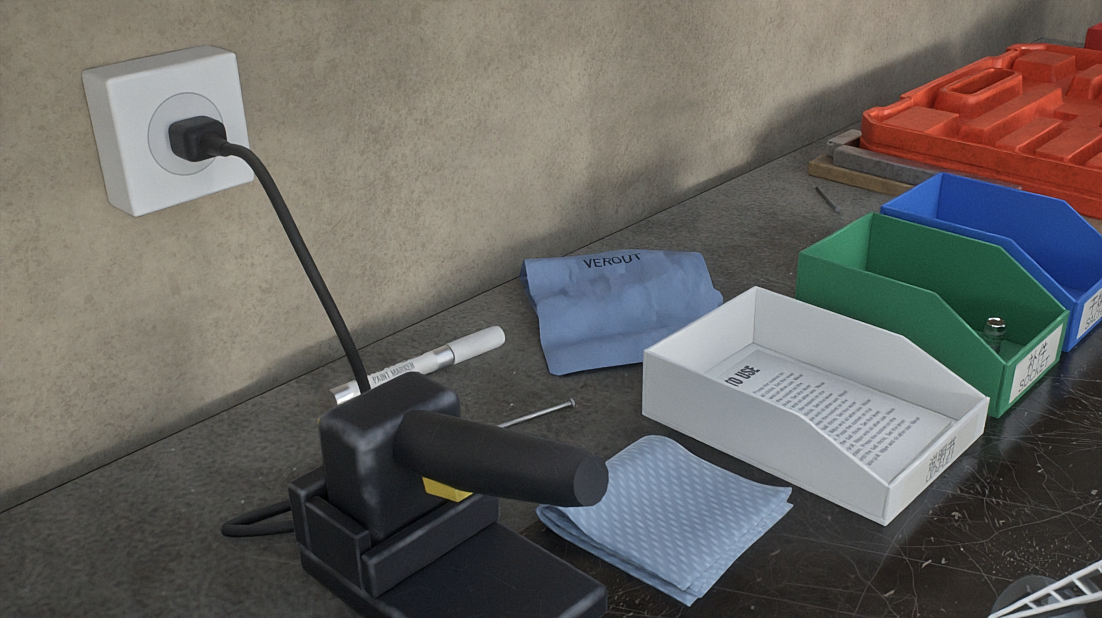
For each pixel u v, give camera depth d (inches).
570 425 28.70
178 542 24.72
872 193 43.09
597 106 38.65
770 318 31.35
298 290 31.42
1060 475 26.29
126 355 28.01
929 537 24.34
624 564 23.65
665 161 42.64
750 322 31.69
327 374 31.34
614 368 31.30
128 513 25.72
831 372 30.51
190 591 23.25
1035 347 29.03
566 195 38.88
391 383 22.69
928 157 42.37
